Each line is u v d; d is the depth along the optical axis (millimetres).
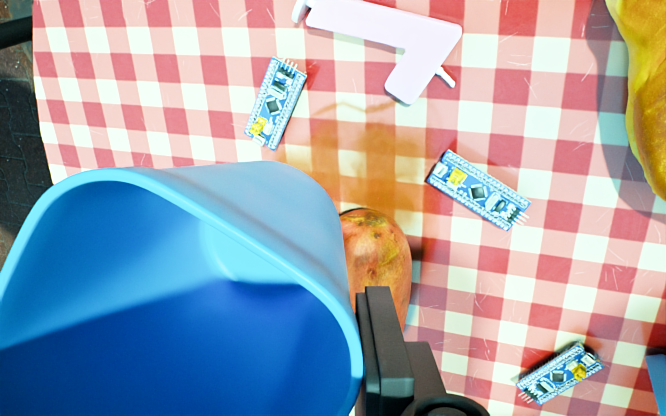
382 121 321
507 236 326
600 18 257
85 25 362
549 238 318
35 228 93
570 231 311
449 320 369
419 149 320
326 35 309
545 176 302
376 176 338
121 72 370
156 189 88
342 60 312
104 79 378
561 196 304
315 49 315
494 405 390
